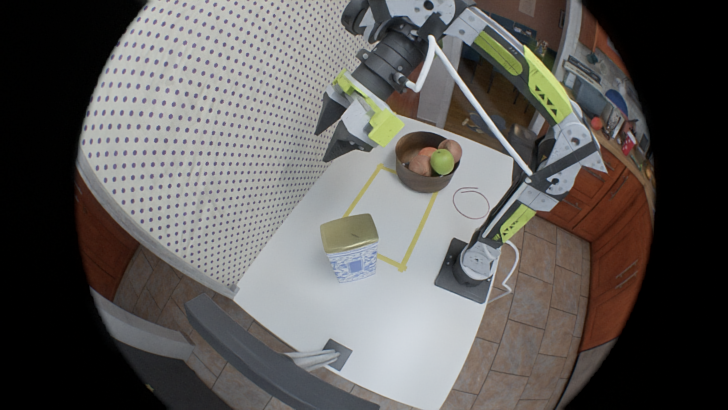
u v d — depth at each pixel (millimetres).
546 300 1127
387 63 238
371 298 525
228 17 246
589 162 174
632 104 662
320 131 338
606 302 741
